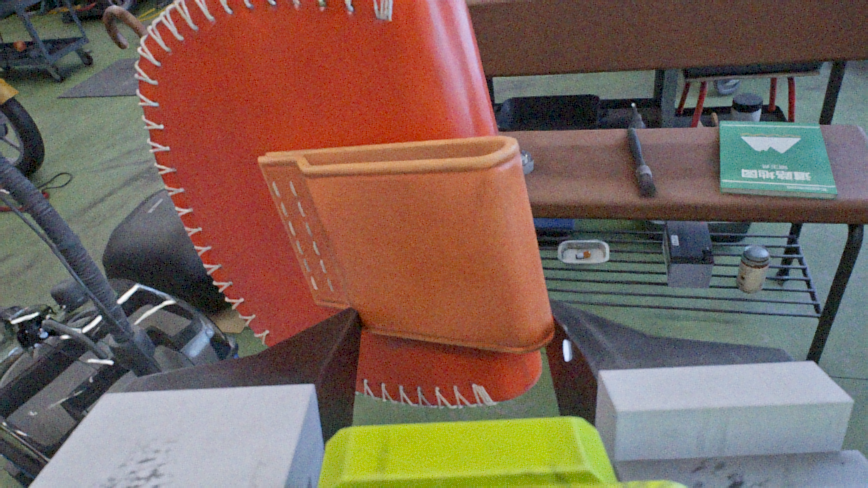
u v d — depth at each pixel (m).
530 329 0.136
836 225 1.632
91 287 0.882
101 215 2.294
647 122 1.957
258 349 1.591
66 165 2.708
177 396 0.104
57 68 3.670
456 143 0.132
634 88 2.461
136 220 1.631
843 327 1.362
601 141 1.303
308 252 0.172
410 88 0.134
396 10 0.126
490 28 1.264
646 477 0.095
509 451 0.071
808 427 0.096
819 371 0.101
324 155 0.153
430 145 0.136
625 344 0.120
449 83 0.133
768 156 1.142
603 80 2.564
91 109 3.235
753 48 1.163
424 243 0.136
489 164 0.118
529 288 0.132
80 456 0.091
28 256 2.138
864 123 2.004
